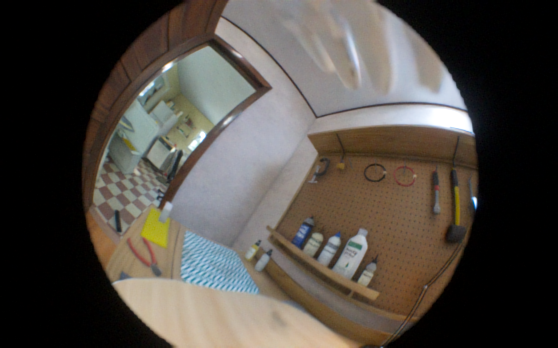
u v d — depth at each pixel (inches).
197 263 10.29
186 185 25.90
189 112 118.06
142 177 54.56
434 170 7.82
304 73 36.45
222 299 4.63
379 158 19.21
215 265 12.53
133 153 36.24
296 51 28.52
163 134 95.25
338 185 22.97
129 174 38.40
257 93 34.10
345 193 20.80
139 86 9.81
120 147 26.82
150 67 8.52
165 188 81.67
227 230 34.06
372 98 28.98
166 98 81.49
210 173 29.80
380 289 6.97
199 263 10.57
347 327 5.12
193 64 49.99
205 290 4.52
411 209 10.21
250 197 38.11
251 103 33.33
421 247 6.00
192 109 119.67
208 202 30.05
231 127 31.69
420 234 7.16
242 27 21.66
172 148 95.60
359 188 19.27
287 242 18.10
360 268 11.16
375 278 8.66
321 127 45.55
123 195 24.27
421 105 14.41
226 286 9.73
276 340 2.39
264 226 31.89
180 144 118.88
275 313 5.39
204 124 134.74
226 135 31.19
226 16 14.39
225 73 52.95
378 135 16.76
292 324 4.39
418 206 9.38
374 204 15.59
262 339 2.28
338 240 15.19
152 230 8.22
